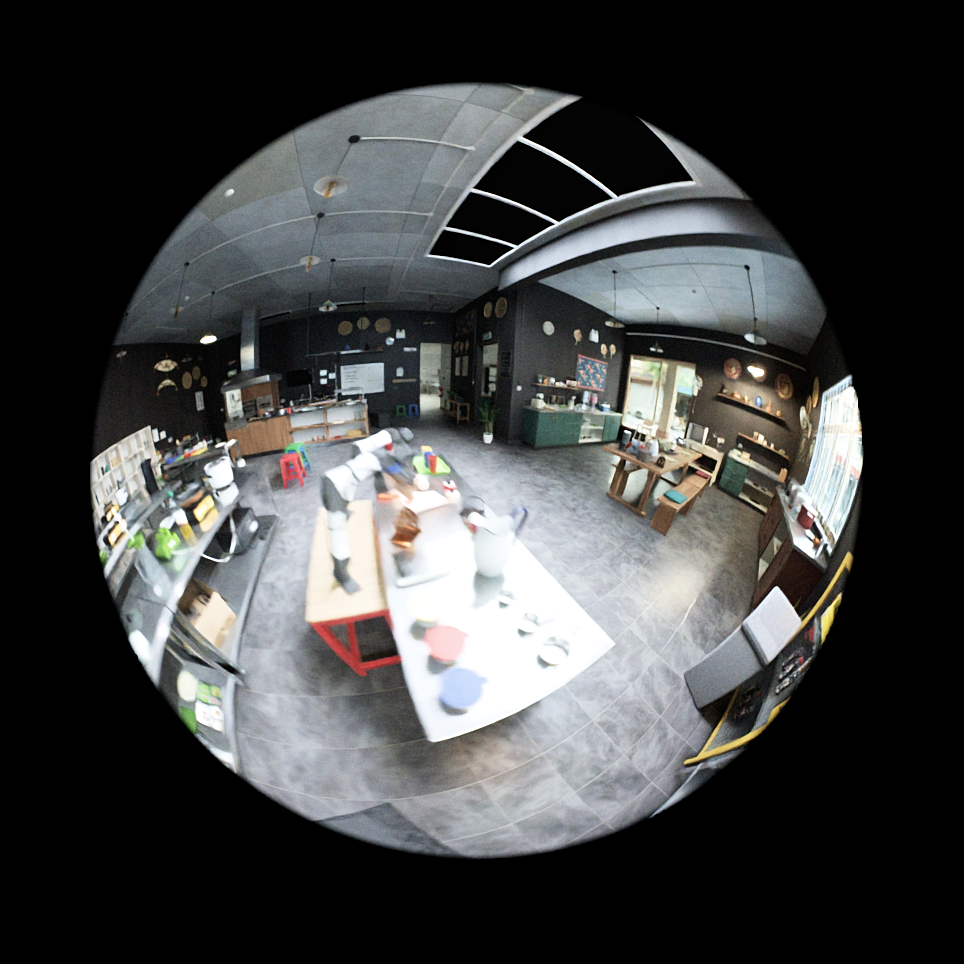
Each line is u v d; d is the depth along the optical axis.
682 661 0.787
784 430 1.684
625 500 2.945
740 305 1.337
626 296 3.348
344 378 6.283
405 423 6.766
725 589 1.192
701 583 1.375
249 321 2.760
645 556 1.871
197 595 0.600
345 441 4.828
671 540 2.046
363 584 0.822
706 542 1.900
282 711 0.459
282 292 2.760
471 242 2.381
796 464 1.320
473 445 4.933
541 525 2.423
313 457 3.969
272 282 2.183
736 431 2.967
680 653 0.852
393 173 0.786
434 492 1.336
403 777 0.351
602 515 2.598
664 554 1.854
